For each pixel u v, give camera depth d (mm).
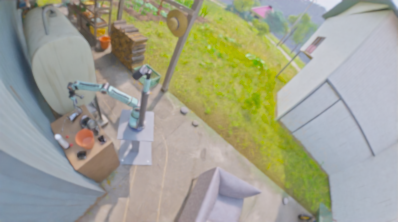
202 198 1075
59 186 379
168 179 1668
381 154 2009
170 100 2502
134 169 1547
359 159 2681
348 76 2151
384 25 994
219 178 1261
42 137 446
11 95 263
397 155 1435
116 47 2290
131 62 2312
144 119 961
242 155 2466
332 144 3149
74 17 2761
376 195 1555
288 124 3845
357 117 2360
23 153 197
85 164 755
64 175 429
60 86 719
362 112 2210
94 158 829
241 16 17657
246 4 15436
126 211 1207
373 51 1454
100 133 905
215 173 1234
